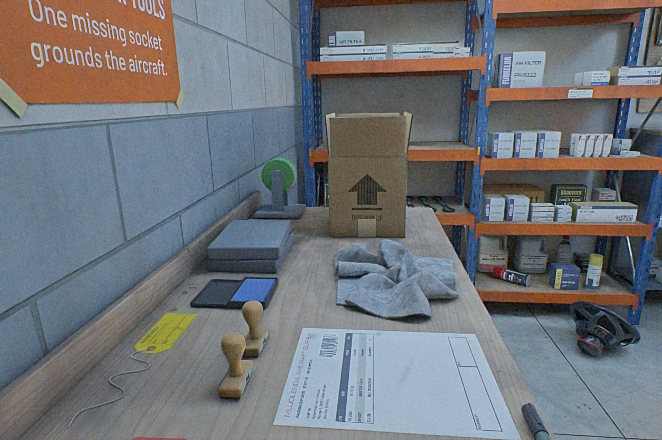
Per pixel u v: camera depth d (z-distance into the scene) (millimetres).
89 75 609
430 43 2084
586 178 2608
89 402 532
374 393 536
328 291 827
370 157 1083
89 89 609
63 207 564
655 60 2376
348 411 506
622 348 2116
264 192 1613
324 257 1006
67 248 572
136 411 514
